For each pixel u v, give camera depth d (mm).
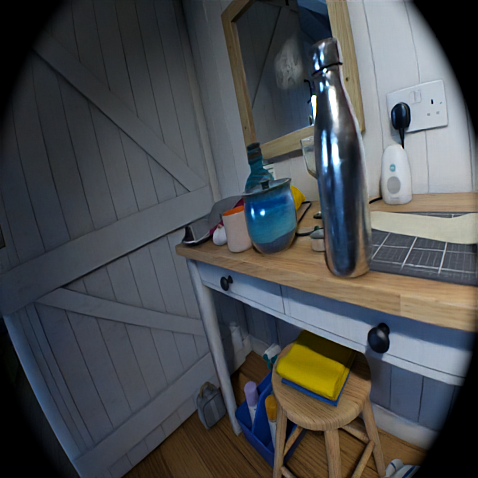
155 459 995
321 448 848
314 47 279
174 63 1035
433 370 284
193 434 1069
